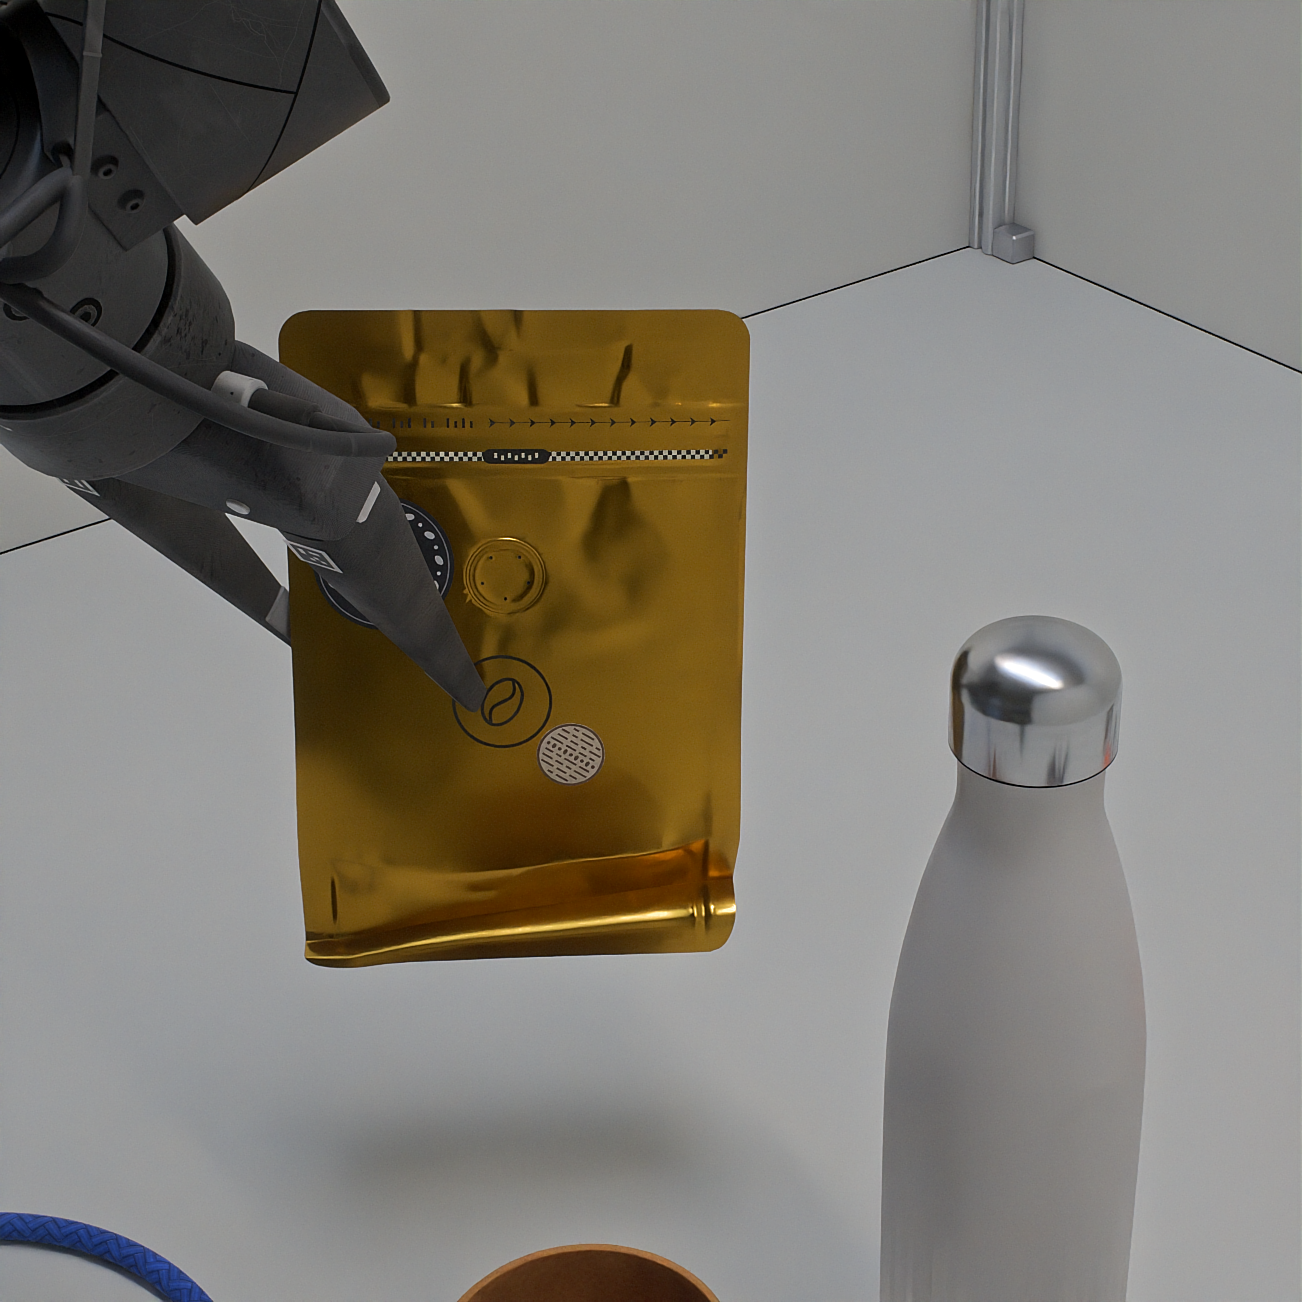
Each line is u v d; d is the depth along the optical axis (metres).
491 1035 0.857
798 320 1.388
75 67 0.449
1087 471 1.214
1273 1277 0.747
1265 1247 0.757
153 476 0.551
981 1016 0.605
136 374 0.450
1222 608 1.094
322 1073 0.843
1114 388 1.296
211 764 1.013
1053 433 1.252
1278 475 1.203
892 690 1.044
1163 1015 0.854
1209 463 1.217
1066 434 1.251
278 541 1.180
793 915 0.911
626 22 1.262
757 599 1.115
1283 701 1.026
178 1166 0.805
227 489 0.536
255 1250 0.771
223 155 0.460
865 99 1.378
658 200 1.323
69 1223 0.772
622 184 1.304
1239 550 1.140
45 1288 0.760
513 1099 0.828
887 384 1.310
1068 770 0.575
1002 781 0.579
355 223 1.218
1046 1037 0.604
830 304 1.406
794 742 1.012
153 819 0.979
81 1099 0.836
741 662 0.698
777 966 0.885
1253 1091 0.819
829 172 1.386
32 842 0.968
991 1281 0.644
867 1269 0.755
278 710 1.047
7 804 0.992
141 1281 0.761
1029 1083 0.609
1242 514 1.170
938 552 1.148
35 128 0.454
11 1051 0.859
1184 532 1.156
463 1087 0.834
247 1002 0.878
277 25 0.449
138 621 1.117
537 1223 0.777
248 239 1.186
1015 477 1.211
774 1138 0.807
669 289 1.353
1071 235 1.423
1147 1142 0.800
